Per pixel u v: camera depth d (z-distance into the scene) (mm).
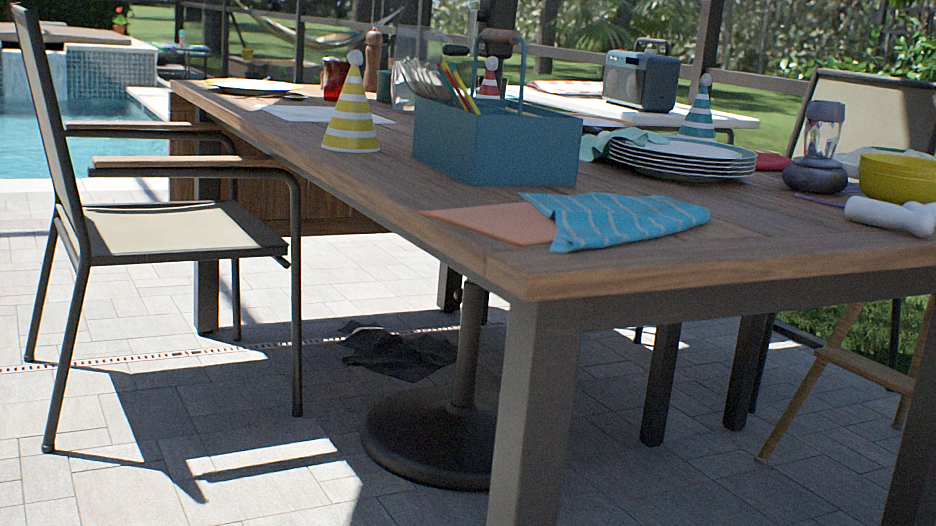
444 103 1413
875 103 2690
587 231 1069
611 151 1606
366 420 2100
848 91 2787
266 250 2058
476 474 1906
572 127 1359
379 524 1761
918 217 1226
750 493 2006
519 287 901
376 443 1998
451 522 1791
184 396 2243
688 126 1914
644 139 1622
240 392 2296
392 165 1431
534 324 988
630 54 2960
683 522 1863
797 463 2171
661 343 2122
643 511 1894
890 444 2317
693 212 1172
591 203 1245
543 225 1093
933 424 1447
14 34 8811
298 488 1865
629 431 2270
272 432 2099
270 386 2348
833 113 1492
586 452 2138
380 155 1518
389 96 2365
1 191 4216
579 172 1535
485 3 1852
